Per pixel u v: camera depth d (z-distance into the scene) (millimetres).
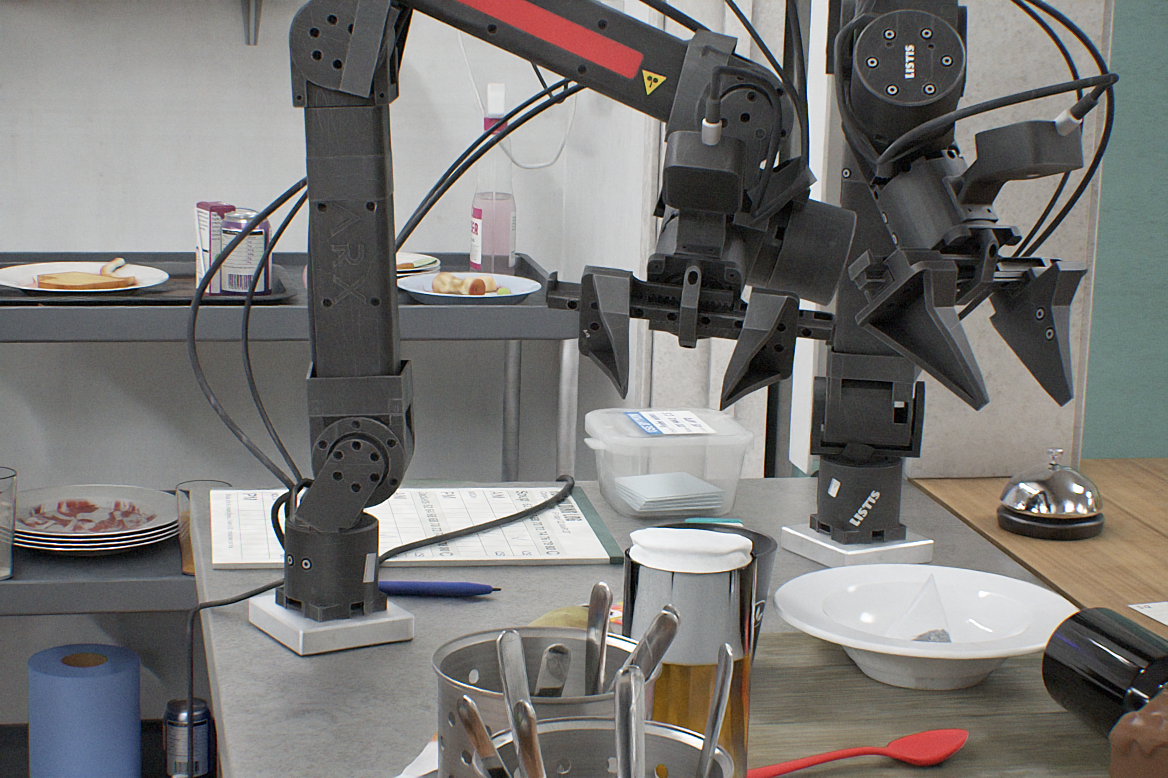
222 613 1604
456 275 3237
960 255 1364
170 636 3577
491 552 1754
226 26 3411
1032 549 1828
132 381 3489
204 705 3315
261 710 1418
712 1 2889
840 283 1715
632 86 1471
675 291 1429
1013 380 2039
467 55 3485
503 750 1005
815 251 1483
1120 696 1352
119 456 3508
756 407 3005
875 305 1341
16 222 3411
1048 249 2020
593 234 3351
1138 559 1809
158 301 3034
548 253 3568
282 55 3434
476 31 1468
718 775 991
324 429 1517
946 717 1436
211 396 1573
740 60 1464
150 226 3448
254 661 1507
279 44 3430
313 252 1500
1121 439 3076
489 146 1654
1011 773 1346
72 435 3488
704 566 1171
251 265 3053
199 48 3410
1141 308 3043
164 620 3571
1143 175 3007
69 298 2996
